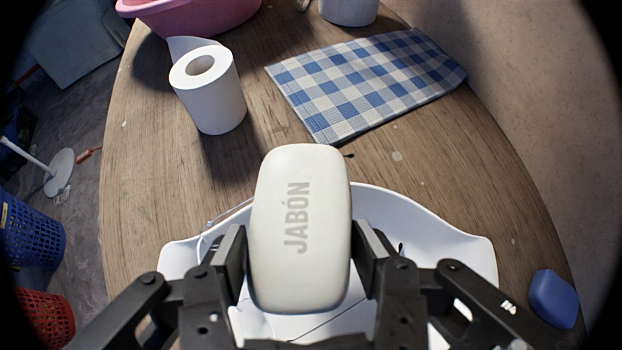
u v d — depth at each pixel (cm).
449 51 32.2
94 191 99.3
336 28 35.1
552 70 16.7
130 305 5.0
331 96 27.5
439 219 17.6
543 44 16.4
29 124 113.3
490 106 28.8
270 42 33.0
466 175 24.2
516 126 25.3
